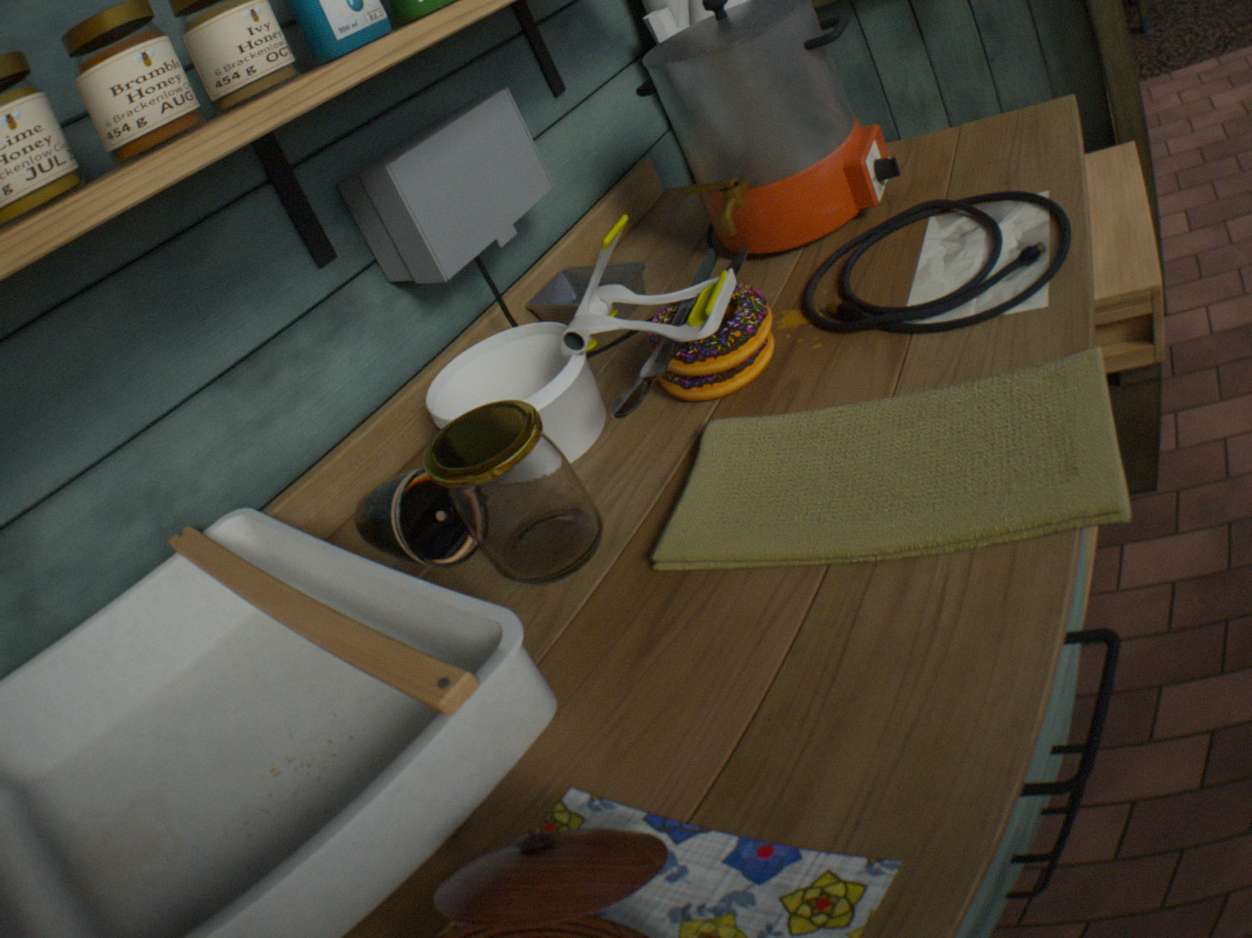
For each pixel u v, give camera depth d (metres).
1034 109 0.766
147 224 0.581
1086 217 0.535
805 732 0.246
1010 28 1.315
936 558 0.319
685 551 0.413
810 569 0.361
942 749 0.197
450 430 0.489
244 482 0.564
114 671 0.382
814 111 0.734
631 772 0.260
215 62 0.530
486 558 0.492
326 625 0.341
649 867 0.169
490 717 0.284
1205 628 0.524
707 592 0.379
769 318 0.583
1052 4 1.250
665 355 0.538
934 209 0.682
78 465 0.465
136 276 0.559
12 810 0.232
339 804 0.269
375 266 0.742
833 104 0.749
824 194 0.735
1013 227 0.588
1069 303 0.455
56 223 0.346
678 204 1.039
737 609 0.355
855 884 0.141
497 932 0.141
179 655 0.426
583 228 0.952
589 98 1.074
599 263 0.602
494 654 0.302
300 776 0.296
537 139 0.972
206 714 0.364
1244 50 1.860
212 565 0.430
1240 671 0.403
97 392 0.500
